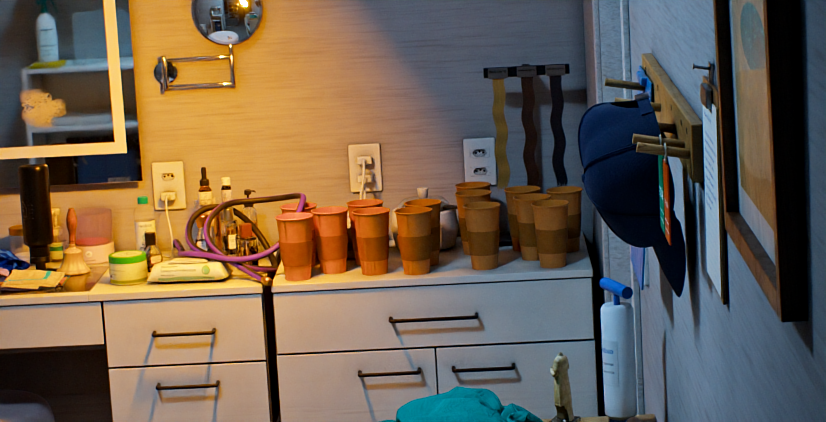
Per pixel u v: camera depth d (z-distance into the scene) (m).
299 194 5.473
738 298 2.383
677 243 2.852
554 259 5.297
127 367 5.358
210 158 5.746
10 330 5.339
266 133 5.730
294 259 5.311
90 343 5.339
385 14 5.667
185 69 5.707
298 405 5.351
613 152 2.843
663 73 3.161
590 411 5.332
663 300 3.447
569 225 5.458
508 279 5.277
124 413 5.367
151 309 5.320
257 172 5.749
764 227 2.040
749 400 2.328
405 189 5.746
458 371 5.285
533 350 5.310
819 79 1.729
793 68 1.823
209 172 5.753
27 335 5.340
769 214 1.995
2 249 5.778
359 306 5.303
